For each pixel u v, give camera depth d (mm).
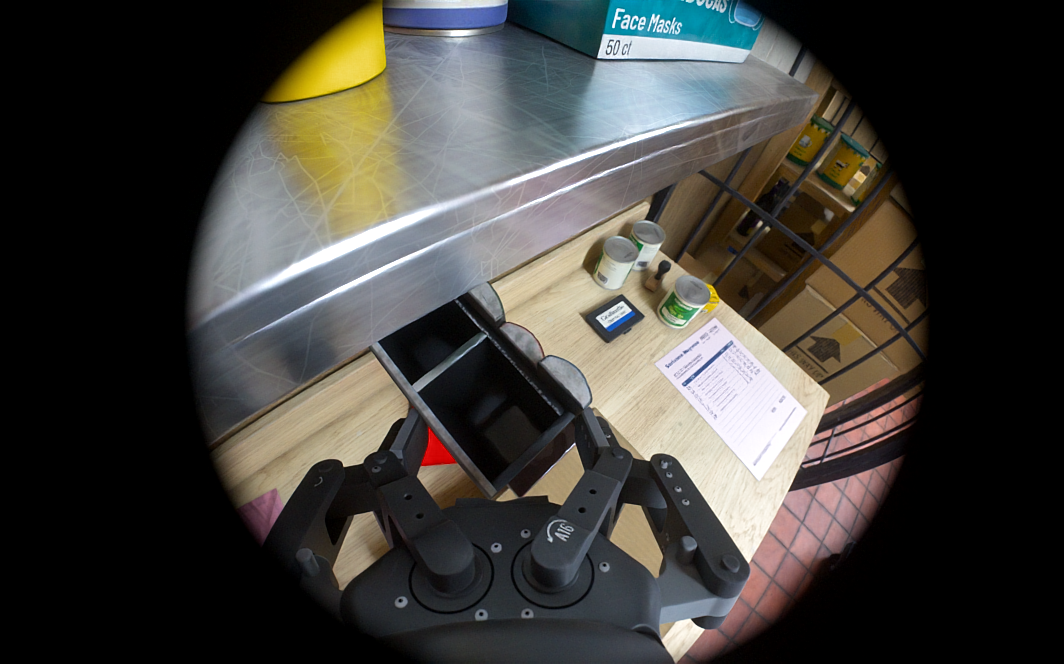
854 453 739
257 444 373
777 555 1233
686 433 560
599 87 130
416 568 77
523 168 85
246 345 58
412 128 88
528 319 636
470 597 71
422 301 90
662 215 968
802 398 644
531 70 129
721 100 155
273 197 65
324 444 449
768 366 675
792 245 1483
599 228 688
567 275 719
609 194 123
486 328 167
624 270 664
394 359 166
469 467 141
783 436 585
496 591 73
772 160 1288
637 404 576
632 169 122
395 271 75
